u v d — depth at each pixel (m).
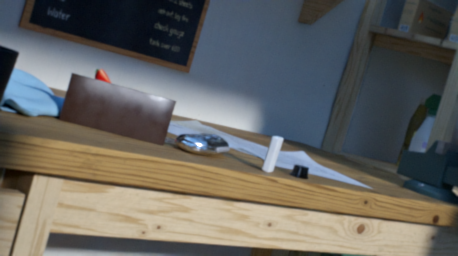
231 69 2.012
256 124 2.121
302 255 2.320
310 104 2.246
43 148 0.981
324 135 2.321
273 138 1.301
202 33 1.920
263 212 1.336
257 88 2.090
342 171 1.733
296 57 2.160
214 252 2.137
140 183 1.097
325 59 2.241
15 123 1.028
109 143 1.102
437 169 1.752
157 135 1.241
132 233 1.157
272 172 1.330
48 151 0.986
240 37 2.005
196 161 1.184
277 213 1.360
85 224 1.097
